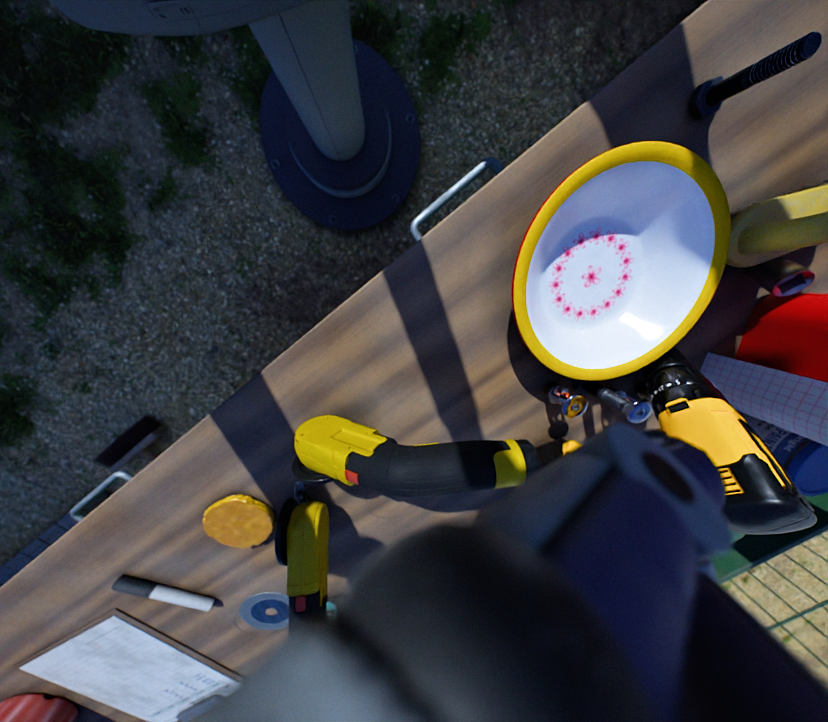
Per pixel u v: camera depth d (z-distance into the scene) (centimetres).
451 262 28.6
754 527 19.6
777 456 34.9
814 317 28.9
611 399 30.0
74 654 43.6
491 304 30.5
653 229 27.8
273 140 89.1
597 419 37.5
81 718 50.5
